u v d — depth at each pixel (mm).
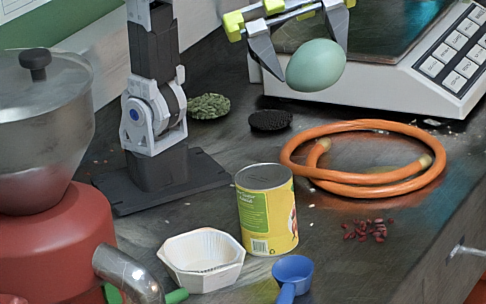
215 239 1596
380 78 1911
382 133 1899
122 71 1867
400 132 1885
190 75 2118
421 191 1725
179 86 1727
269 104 2029
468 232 1751
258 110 2011
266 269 1575
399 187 1711
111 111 1928
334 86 1955
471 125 1898
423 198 1707
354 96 1948
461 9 2085
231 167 1837
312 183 1772
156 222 1707
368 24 2001
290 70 1425
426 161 1768
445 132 1884
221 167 1817
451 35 2001
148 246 1651
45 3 1776
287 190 1567
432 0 2075
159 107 1696
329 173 1730
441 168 1758
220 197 1757
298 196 1741
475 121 1909
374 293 1506
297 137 1872
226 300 1519
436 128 1899
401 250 1590
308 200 1728
